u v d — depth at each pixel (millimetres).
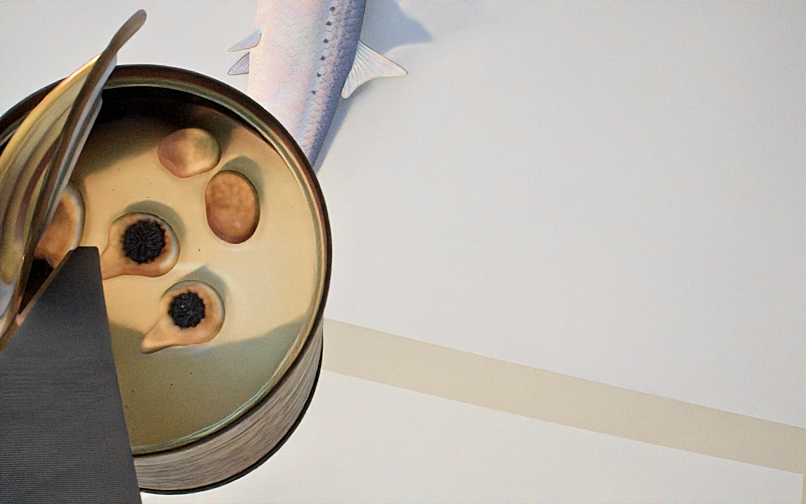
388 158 496
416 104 509
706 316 495
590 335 481
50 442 105
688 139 531
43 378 121
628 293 492
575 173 511
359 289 469
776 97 553
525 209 499
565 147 515
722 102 544
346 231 479
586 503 451
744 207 522
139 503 96
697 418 475
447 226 488
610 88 534
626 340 483
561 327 480
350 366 455
